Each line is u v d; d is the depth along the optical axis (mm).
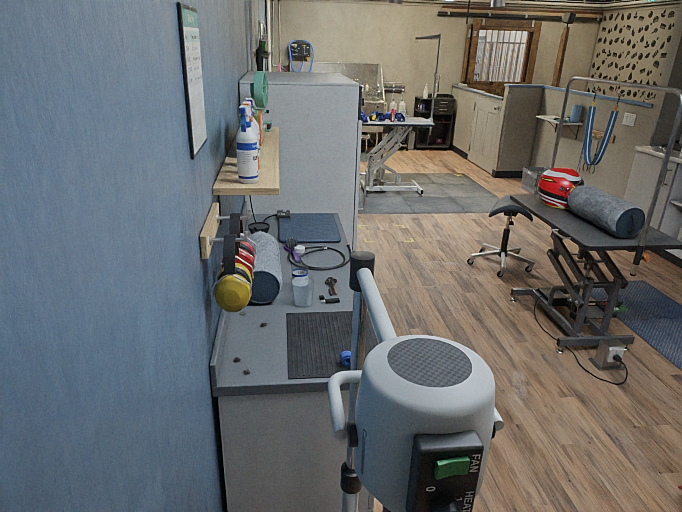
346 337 1570
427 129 8812
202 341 1220
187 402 1017
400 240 4806
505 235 4207
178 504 915
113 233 589
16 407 369
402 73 8696
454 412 478
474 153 7948
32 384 393
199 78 1196
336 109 2535
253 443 1435
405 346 558
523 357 3056
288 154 2598
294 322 1647
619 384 2838
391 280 3991
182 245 996
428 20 8402
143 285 712
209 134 1408
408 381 501
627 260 4516
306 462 1487
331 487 1539
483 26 8468
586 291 3033
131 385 647
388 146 5979
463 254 4531
